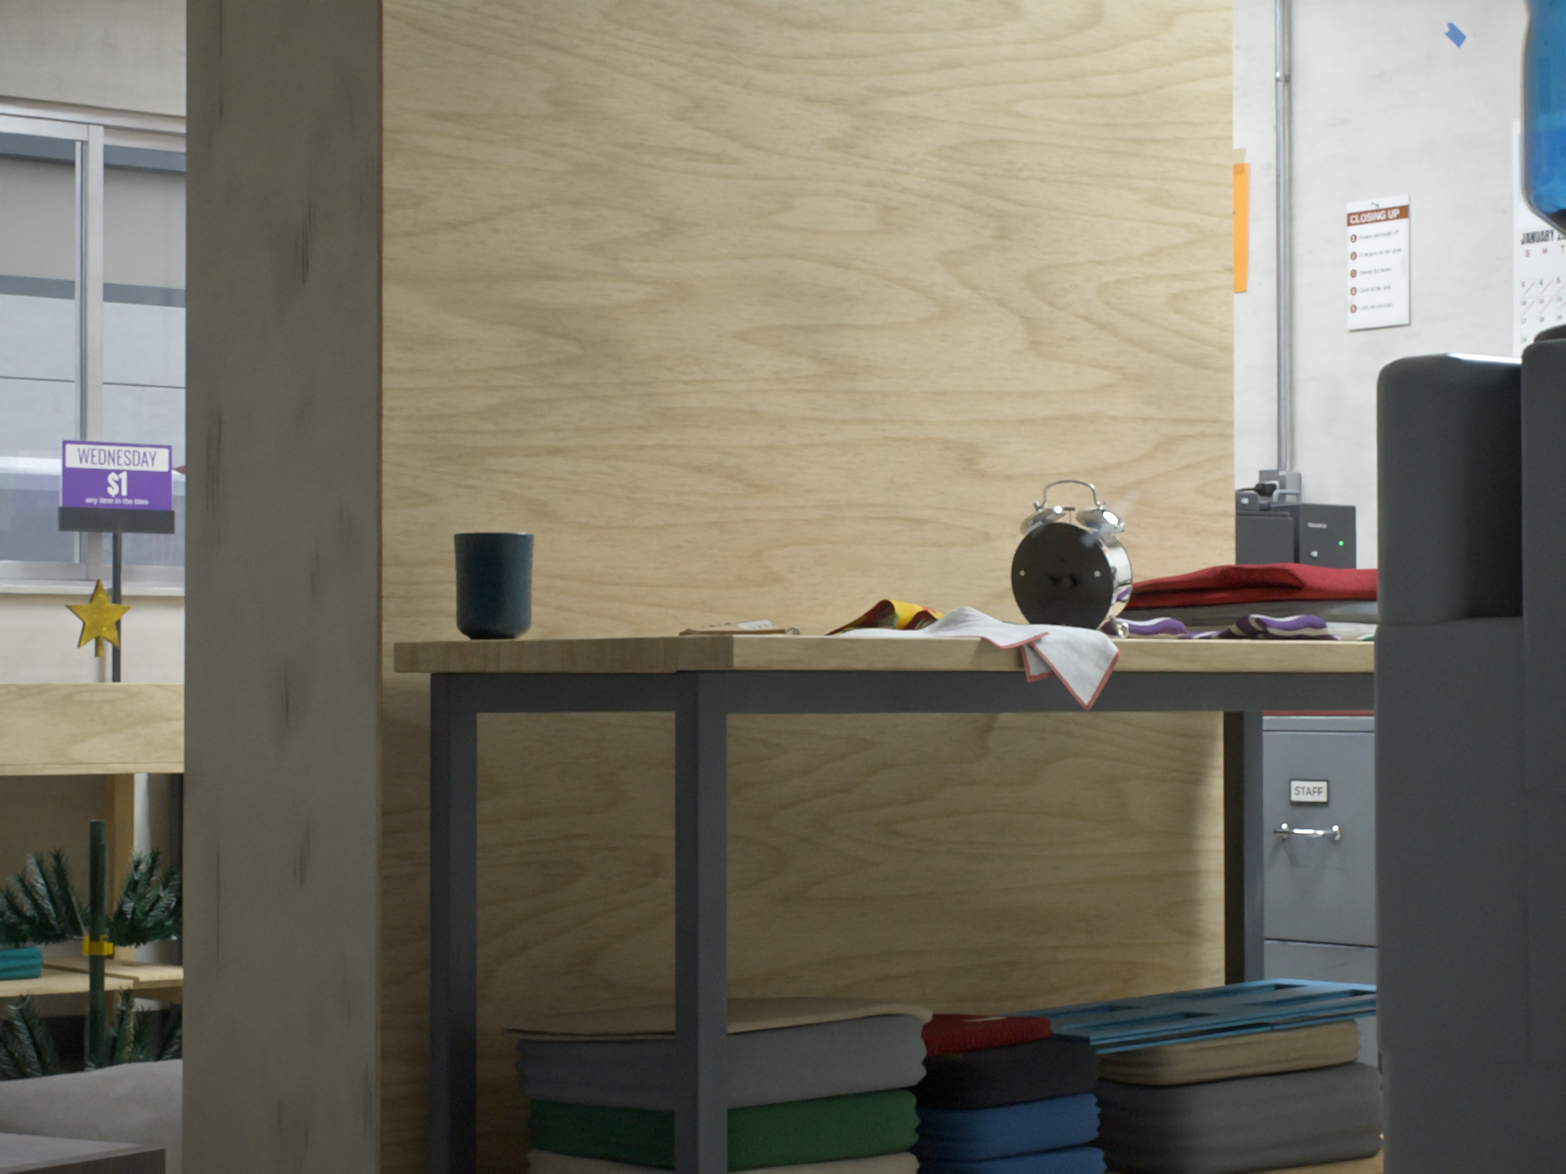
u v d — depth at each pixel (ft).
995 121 13.451
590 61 12.304
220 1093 12.497
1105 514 11.602
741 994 12.611
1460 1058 6.554
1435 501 6.621
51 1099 13.251
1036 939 13.481
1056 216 13.632
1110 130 13.817
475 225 11.996
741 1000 11.797
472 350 11.976
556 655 10.947
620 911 12.297
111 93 24.240
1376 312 21.151
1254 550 20.177
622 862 12.307
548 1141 11.461
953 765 13.246
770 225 12.774
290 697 12.175
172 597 24.433
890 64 13.138
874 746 13.014
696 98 12.582
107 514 23.938
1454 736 6.573
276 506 12.269
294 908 12.130
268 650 12.295
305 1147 12.046
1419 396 6.652
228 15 12.581
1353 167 21.333
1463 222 20.662
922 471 13.187
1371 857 18.326
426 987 11.805
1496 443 6.665
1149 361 13.918
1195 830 14.011
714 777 10.584
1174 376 14.000
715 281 12.615
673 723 12.455
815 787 12.840
